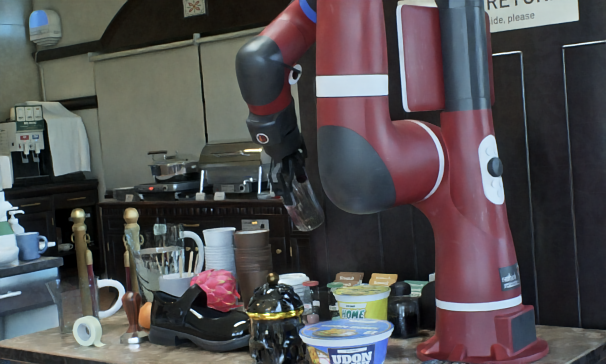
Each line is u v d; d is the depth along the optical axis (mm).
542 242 1679
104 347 1765
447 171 1471
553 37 1628
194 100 7416
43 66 8622
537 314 1696
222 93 7218
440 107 1468
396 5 1821
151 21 7617
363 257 1931
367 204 1379
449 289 1463
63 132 8011
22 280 3246
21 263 3276
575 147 1623
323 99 1363
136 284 3982
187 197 6834
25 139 7805
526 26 1655
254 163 6419
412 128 1448
